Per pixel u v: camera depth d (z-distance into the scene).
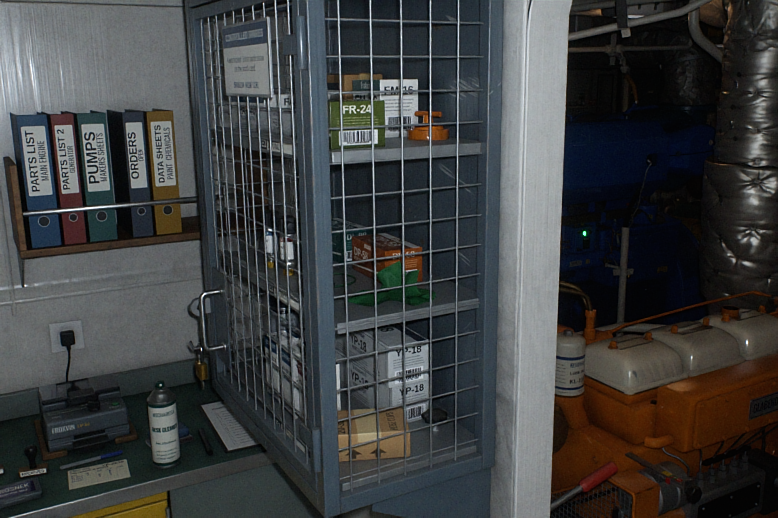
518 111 1.183
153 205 1.937
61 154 1.800
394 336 1.433
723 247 3.024
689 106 4.524
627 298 4.922
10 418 2.055
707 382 2.179
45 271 2.051
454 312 1.397
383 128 1.163
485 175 1.225
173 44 2.100
